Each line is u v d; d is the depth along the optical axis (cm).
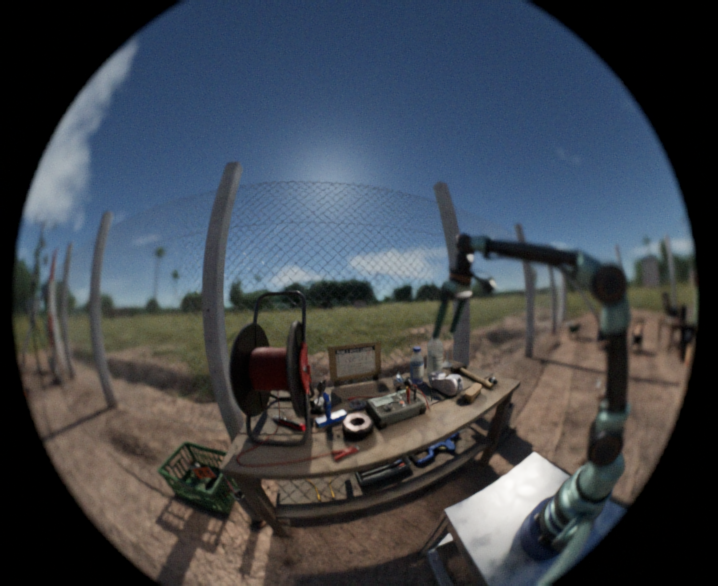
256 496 24.3
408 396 50.8
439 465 48.4
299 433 42.3
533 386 102.9
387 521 34.3
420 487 39.3
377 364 84.4
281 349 50.2
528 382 113.4
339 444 38.1
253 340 49.6
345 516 38.5
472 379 65.7
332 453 33.8
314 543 22.2
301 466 28.7
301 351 49.9
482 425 85.9
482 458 52.8
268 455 30.6
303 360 48.4
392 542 22.6
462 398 52.8
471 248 30.6
